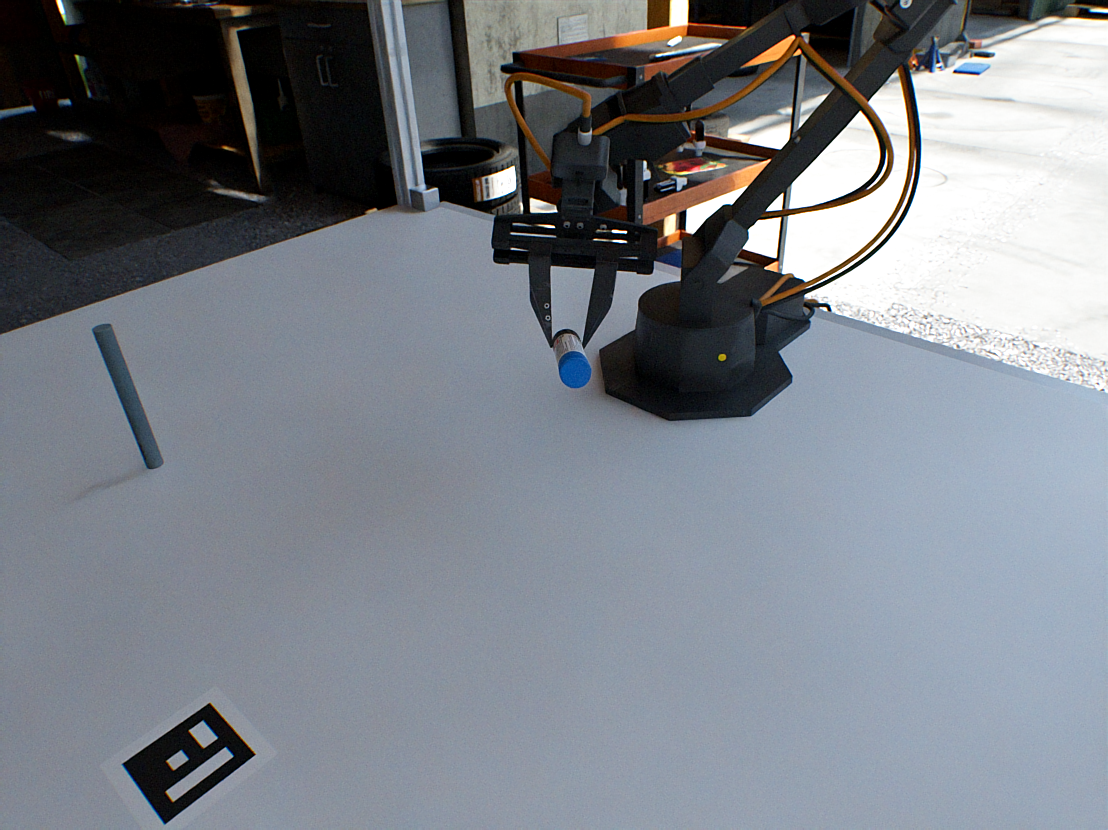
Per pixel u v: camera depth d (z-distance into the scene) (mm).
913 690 509
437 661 543
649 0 2553
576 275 1117
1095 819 430
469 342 951
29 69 6381
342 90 3510
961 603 571
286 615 583
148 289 1128
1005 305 2696
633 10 4206
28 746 492
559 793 457
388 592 600
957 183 3900
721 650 543
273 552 643
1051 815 434
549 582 604
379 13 1239
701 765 469
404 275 1139
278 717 507
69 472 747
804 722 492
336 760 479
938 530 639
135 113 5458
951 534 635
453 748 485
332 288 1107
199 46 4833
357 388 866
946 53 6834
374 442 775
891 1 622
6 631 575
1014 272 2936
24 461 765
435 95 3534
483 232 1284
